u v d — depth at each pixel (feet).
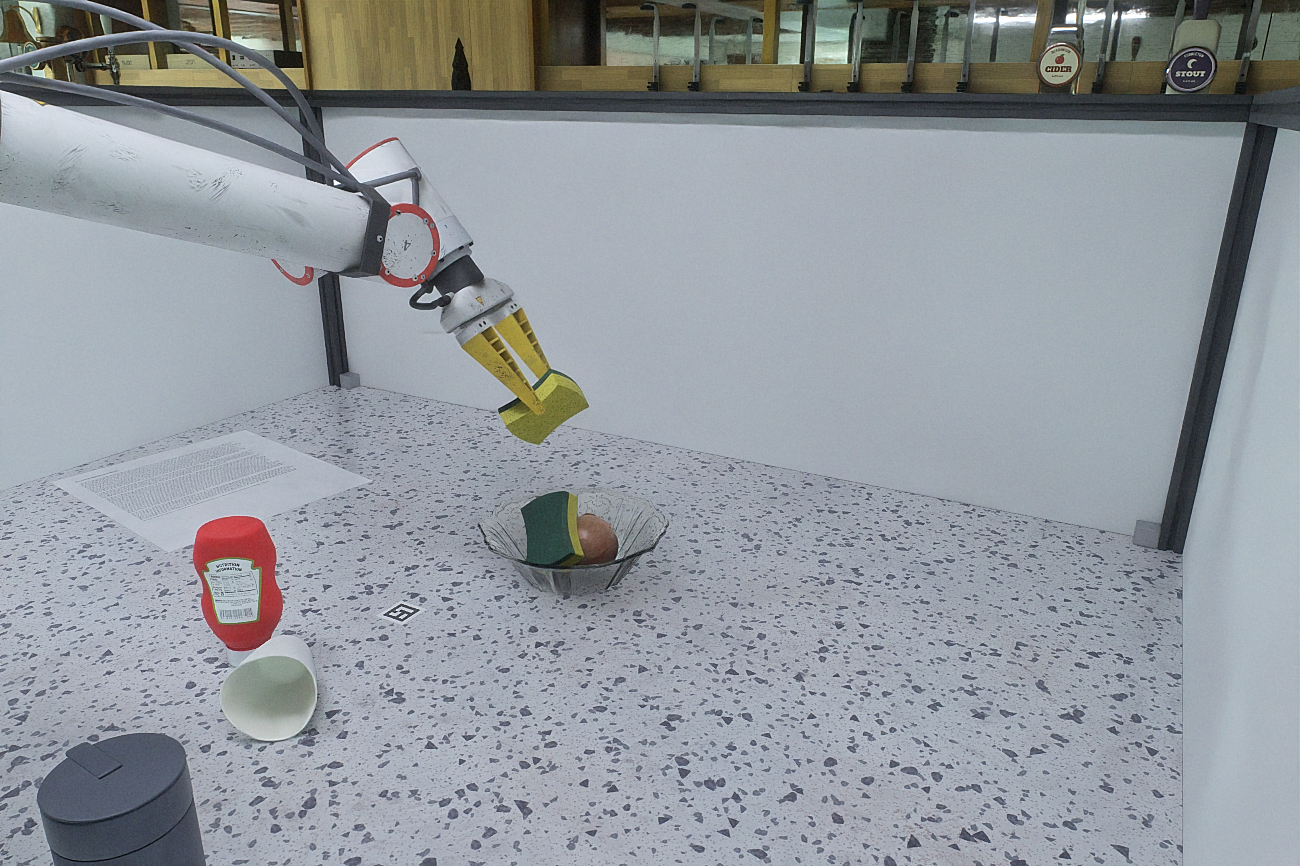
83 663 3.167
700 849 2.408
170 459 4.960
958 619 3.504
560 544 3.552
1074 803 2.583
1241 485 2.614
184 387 5.325
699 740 2.820
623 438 5.354
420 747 2.775
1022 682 3.124
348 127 5.673
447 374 5.880
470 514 4.345
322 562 3.877
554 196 5.122
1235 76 8.859
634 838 2.441
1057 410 4.197
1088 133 3.821
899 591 3.701
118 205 2.274
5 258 4.382
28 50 9.940
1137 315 3.932
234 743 2.783
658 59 11.477
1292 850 1.361
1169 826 2.504
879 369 4.534
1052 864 2.373
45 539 4.050
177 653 3.230
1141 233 3.836
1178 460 3.930
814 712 2.957
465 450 5.141
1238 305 3.652
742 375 4.897
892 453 4.629
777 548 4.048
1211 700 2.414
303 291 5.961
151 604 3.540
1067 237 3.971
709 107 4.451
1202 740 2.439
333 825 2.473
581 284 5.207
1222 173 3.644
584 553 3.642
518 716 2.920
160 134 4.948
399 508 4.400
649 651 3.275
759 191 4.558
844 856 2.391
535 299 5.387
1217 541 2.912
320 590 3.656
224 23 14.839
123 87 4.637
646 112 4.718
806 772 2.690
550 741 2.808
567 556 3.528
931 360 4.401
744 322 4.802
